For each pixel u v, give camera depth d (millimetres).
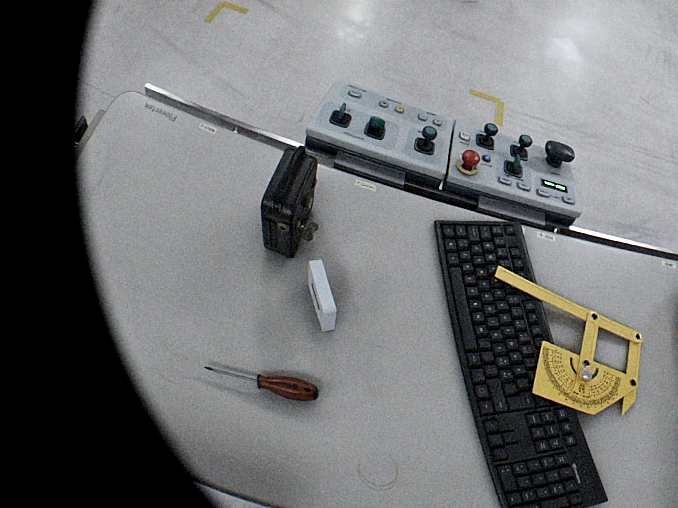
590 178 2177
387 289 577
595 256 824
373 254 597
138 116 448
